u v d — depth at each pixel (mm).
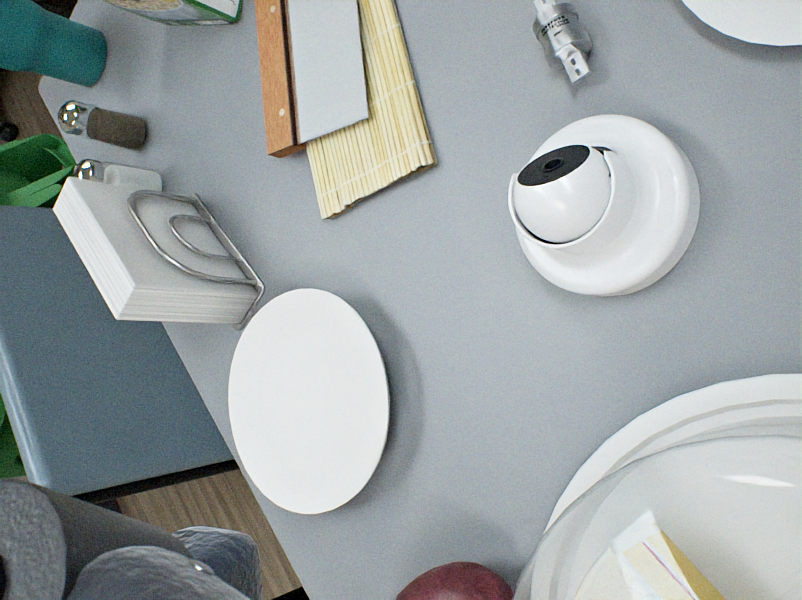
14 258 878
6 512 55
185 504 1900
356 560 576
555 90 493
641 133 425
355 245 596
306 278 628
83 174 702
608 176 393
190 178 739
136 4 705
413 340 554
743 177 416
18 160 1269
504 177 513
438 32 556
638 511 431
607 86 470
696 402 410
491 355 511
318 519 604
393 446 560
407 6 576
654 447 428
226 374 687
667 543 410
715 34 430
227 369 686
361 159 585
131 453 784
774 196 406
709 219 427
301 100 617
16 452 1176
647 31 456
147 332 910
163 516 1955
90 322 874
